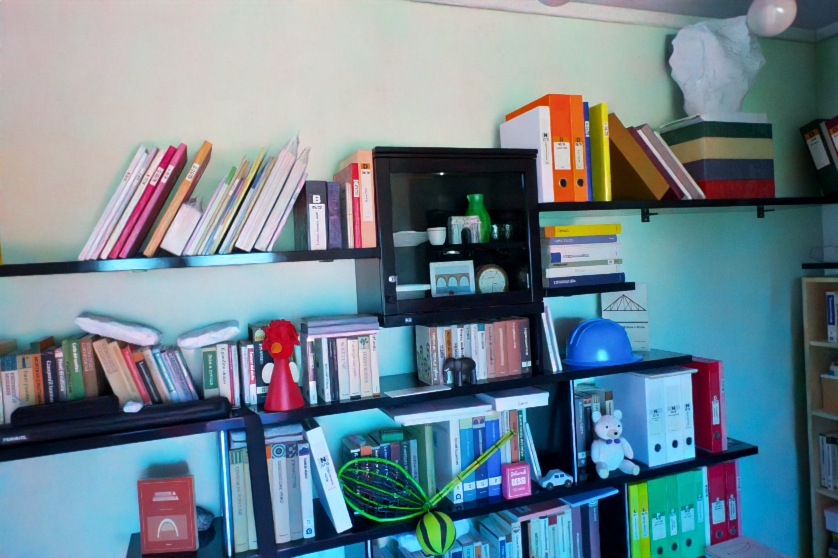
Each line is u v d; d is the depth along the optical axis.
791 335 2.779
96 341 1.669
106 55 1.790
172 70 1.853
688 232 2.566
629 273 2.458
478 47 2.219
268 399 1.685
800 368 2.799
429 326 1.896
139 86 1.821
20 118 1.713
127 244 1.548
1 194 1.697
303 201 1.756
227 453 1.631
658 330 2.509
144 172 1.558
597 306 2.403
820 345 2.599
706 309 2.601
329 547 1.699
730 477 2.253
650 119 2.496
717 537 2.233
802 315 2.804
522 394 1.943
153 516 1.670
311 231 1.718
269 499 1.637
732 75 2.297
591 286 2.009
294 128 1.983
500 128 2.163
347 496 1.935
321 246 1.728
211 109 1.893
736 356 2.661
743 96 2.336
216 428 1.593
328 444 2.022
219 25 1.902
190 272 1.871
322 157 2.016
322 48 2.016
